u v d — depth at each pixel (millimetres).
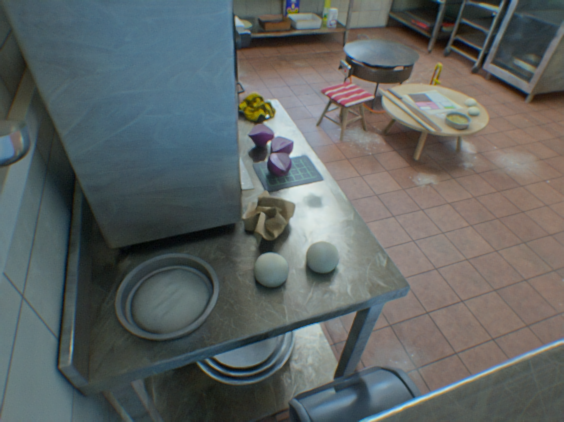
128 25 501
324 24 4064
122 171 650
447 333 1564
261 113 1221
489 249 1940
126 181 666
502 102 3280
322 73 3551
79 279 657
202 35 543
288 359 1222
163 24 515
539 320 1635
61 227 688
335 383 1000
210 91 606
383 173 2393
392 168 2440
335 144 2622
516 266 1862
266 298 725
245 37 582
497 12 3359
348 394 914
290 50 3967
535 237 2025
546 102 3329
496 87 3520
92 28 489
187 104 607
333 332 1540
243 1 4017
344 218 907
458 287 1746
